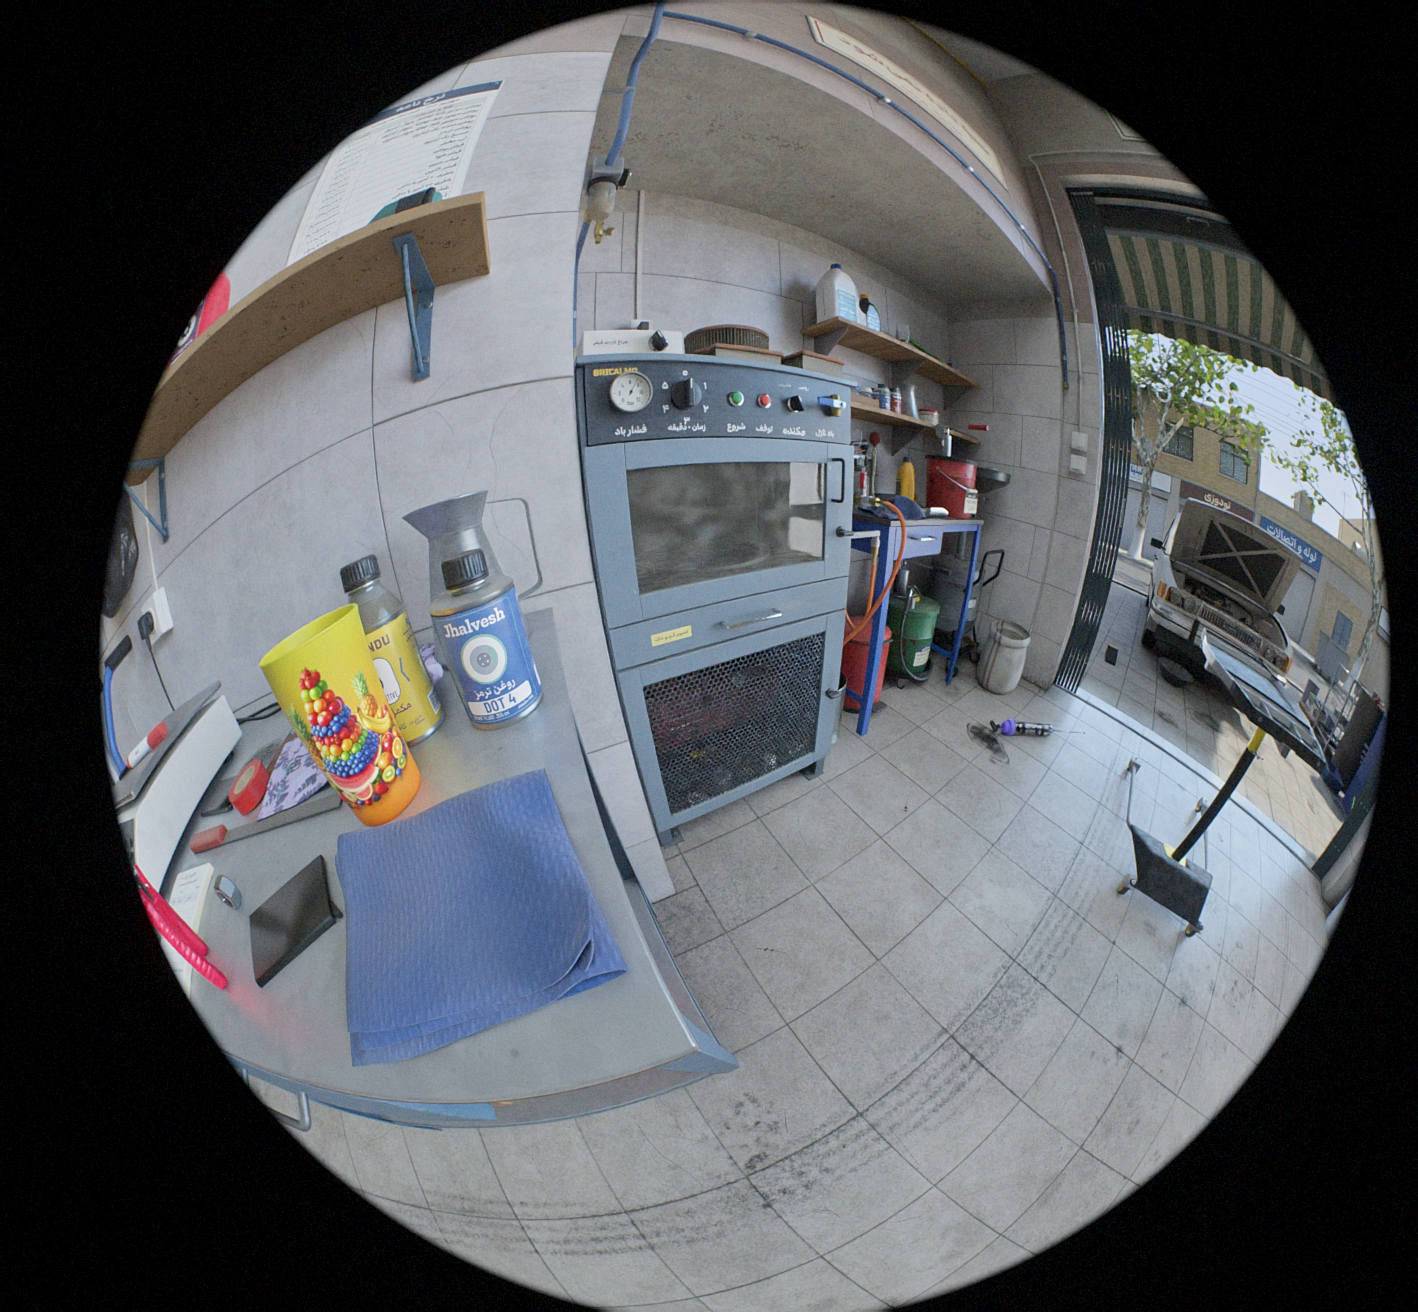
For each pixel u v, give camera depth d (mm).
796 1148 306
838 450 788
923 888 877
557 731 243
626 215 590
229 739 127
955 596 1732
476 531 311
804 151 375
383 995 60
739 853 1046
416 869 121
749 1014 618
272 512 175
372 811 141
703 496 1129
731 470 1137
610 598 672
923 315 1289
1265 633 752
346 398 195
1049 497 1350
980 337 1267
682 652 819
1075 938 583
